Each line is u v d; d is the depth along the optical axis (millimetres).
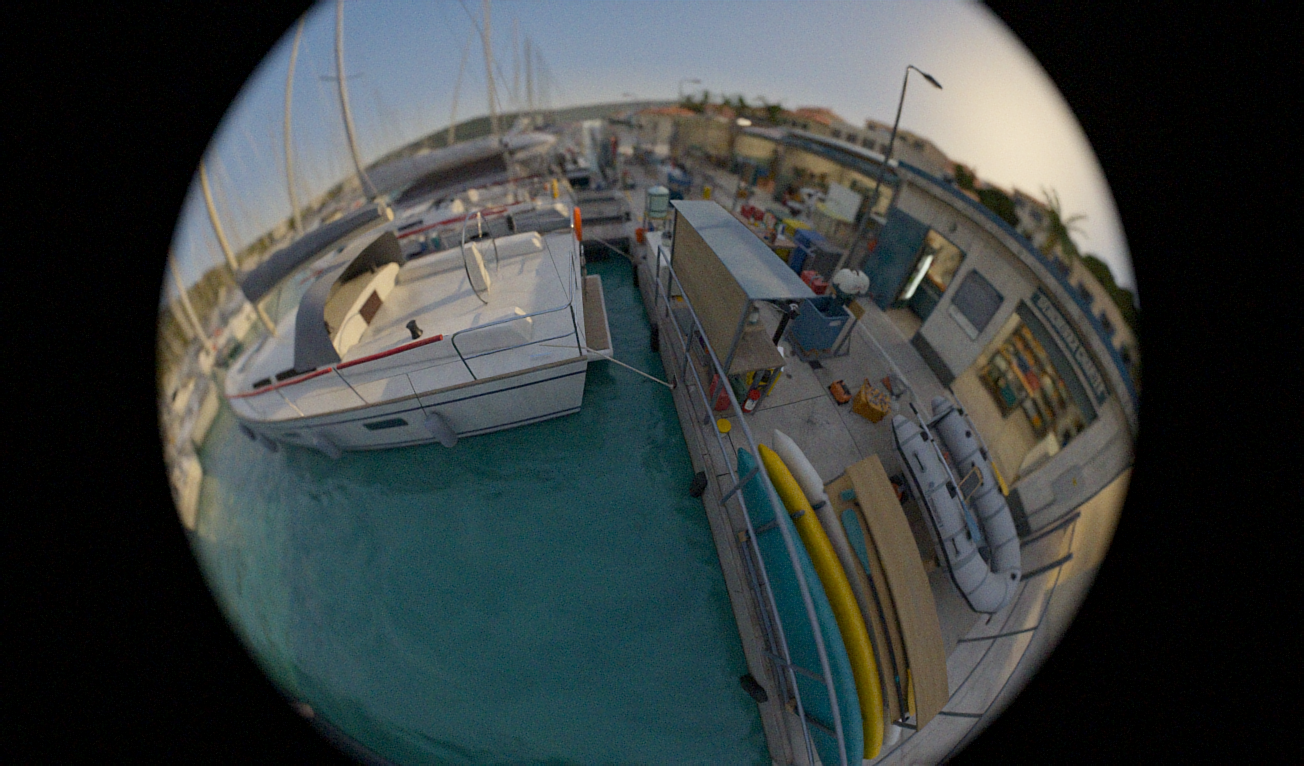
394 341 2434
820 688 805
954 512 1313
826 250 3946
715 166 13087
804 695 909
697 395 3080
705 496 2690
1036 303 1298
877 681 597
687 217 2394
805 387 3188
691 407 2917
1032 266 1176
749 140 10620
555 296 3300
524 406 2944
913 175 2716
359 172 4230
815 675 764
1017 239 1306
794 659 1152
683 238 2741
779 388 3170
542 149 5131
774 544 1605
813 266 4326
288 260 1646
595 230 5975
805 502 1639
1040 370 2329
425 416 2511
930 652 471
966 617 957
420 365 2520
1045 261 935
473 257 3004
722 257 1873
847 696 599
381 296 3214
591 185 9494
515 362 2629
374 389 2261
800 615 1212
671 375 3482
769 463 2017
